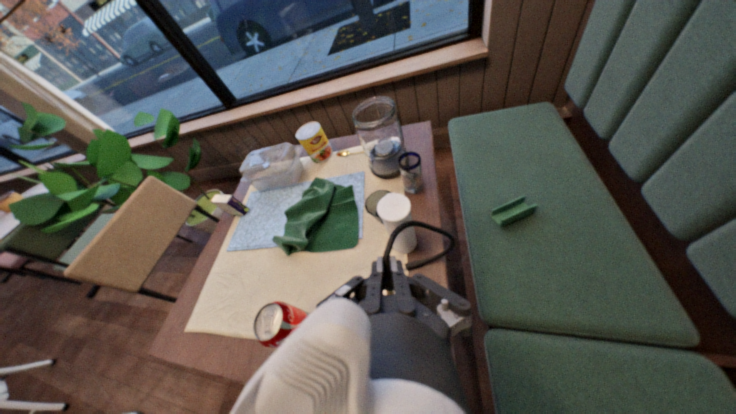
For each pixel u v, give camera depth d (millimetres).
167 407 1167
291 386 89
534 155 797
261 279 537
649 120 539
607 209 628
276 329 335
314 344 86
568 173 721
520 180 761
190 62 1510
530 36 1021
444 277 407
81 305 1896
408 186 515
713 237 437
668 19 477
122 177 1117
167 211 976
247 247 607
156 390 1241
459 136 967
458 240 1161
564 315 533
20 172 3184
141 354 1410
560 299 552
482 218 730
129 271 848
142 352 1416
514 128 894
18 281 2526
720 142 410
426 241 456
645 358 457
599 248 584
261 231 625
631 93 586
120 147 1002
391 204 373
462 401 108
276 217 637
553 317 537
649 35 519
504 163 819
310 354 87
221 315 516
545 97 1220
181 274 1706
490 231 699
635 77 566
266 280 530
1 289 2553
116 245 829
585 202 656
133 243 869
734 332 479
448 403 101
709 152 428
